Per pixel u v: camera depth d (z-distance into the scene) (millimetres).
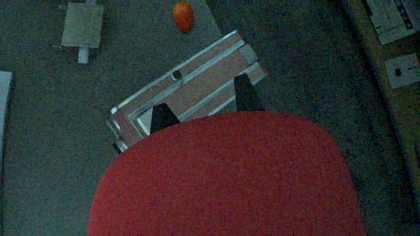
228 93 310
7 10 363
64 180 366
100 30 368
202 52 307
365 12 1483
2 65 356
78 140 376
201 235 62
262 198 65
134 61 407
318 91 1577
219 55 312
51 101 371
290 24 1573
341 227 63
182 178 72
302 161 72
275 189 67
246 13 1509
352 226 65
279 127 79
